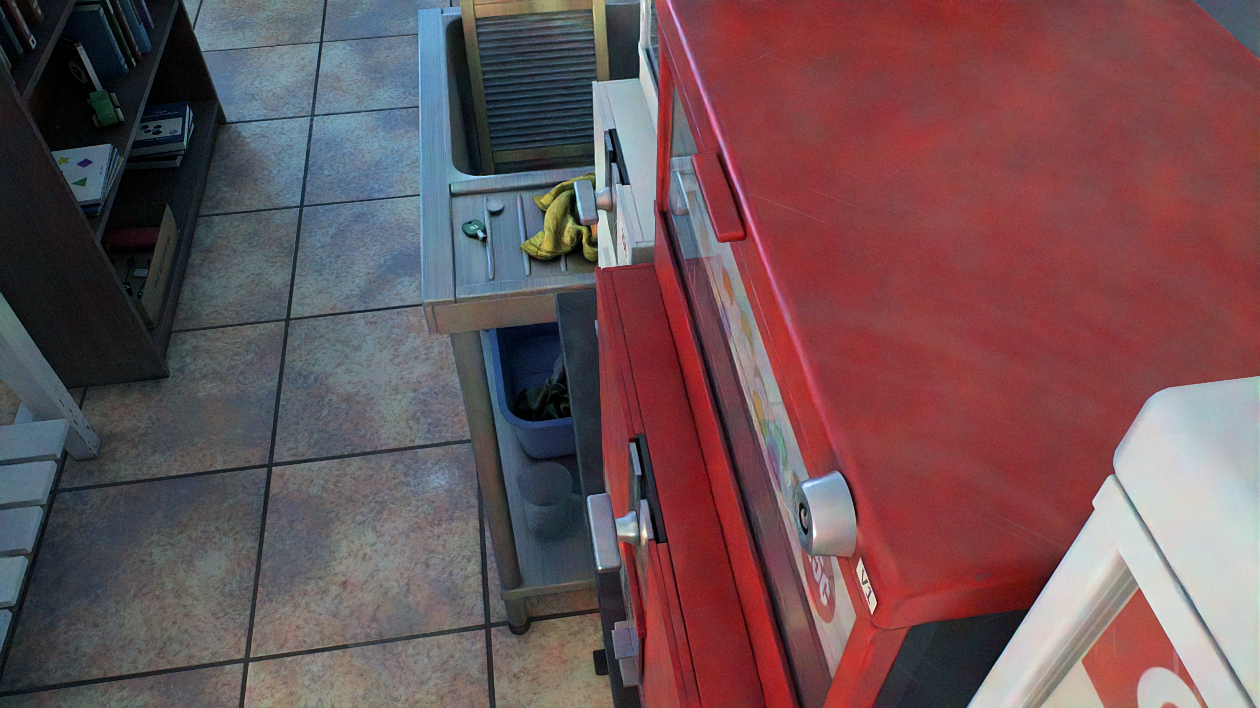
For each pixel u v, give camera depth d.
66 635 1.806
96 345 2.131
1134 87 0.463
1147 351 0.347
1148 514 0.204
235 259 2.516
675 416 0.620
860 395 0.334
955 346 0.349
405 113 2.966
